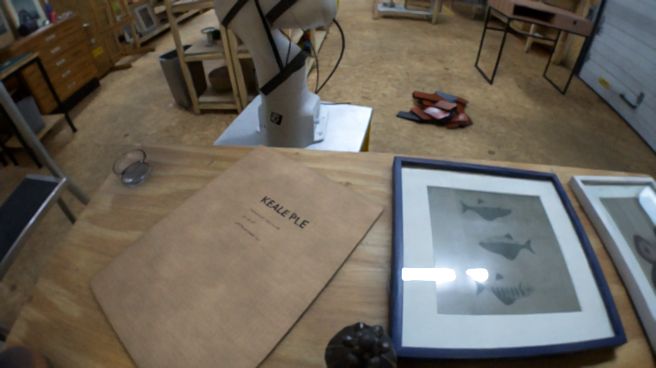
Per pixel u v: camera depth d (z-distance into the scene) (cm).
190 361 20.0
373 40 317.0
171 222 31.0
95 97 237.5
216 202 33.4
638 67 182.2
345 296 25.6
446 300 23.9
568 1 263.5
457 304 23.5
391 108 201.8
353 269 27.6
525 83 247.8
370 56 277.3
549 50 337.7
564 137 181.3
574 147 172.6
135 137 180.8
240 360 20.5
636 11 171.4
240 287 25.6
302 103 63.2
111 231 29.9
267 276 26.5
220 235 30.0
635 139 185.1
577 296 22.5
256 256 28.2
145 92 234.3
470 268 26.2
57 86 198.6
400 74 245.8
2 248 36.5
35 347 18.0
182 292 24.8
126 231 30.1
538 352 18.4
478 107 206.8
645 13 161.0
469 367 20.1
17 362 12.8
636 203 31.4
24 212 43.9
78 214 128.0
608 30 215.2
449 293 24.4
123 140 178.7
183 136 179.5
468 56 291.3
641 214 29.7
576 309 21.6
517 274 25.3
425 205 32.3
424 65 263.8
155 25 386.5
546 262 26.0
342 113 80.6
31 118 149.7
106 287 24.2
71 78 214.1
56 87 197.6
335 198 34.0
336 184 35.7
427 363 20.7
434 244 28.5
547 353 18.2
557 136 181.9
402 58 275.5
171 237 29.5
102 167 157.3
